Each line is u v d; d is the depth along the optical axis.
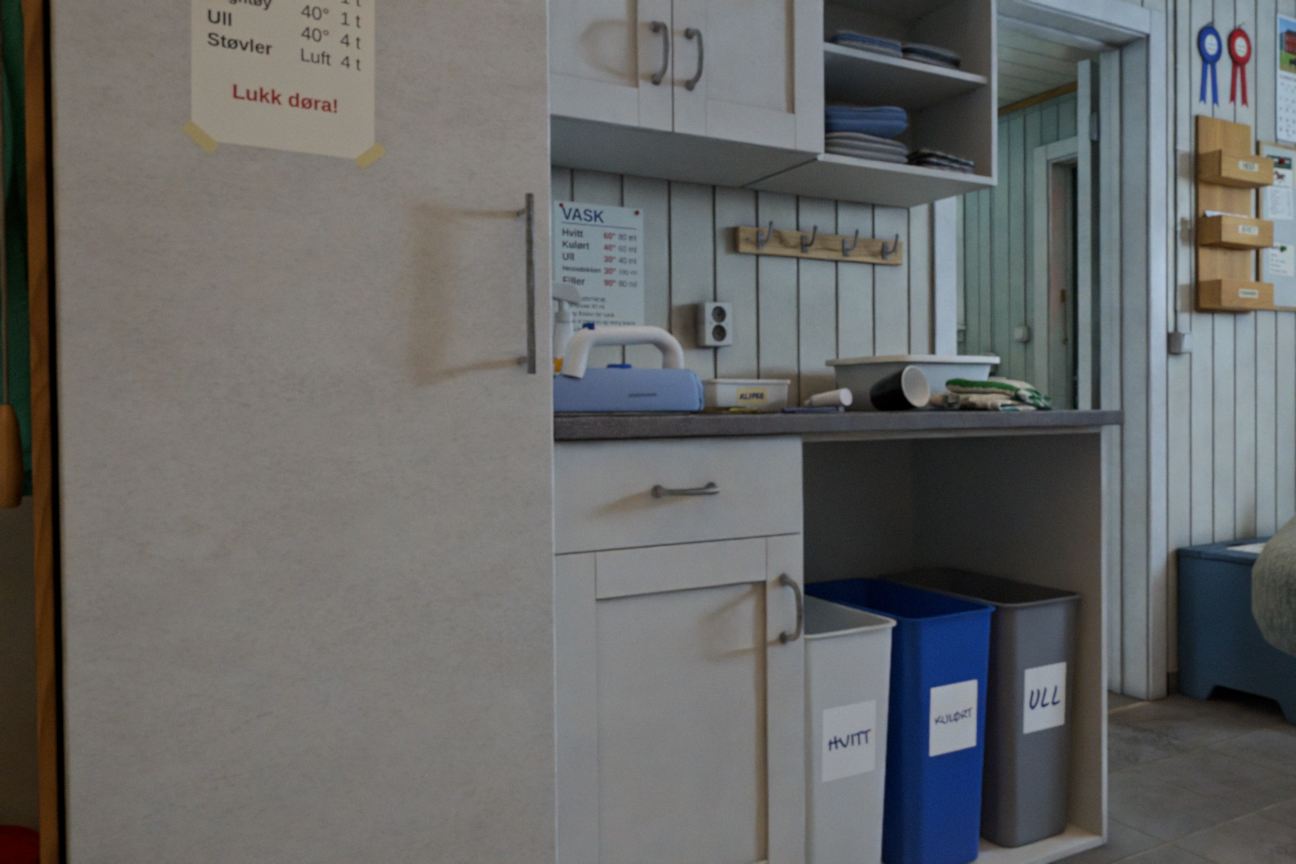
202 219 1.116
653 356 2.105
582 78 1.678
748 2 1.840
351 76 1.193
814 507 2.292
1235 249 3.091
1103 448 1.959
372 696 1.213
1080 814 2.014
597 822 1.408
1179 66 2.949
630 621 1.439
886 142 2.043
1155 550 2.913
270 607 1.155
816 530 2.295
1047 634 1.933
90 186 1.063
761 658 1.552
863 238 2.358
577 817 1.393
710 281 2.172
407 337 1.230
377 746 1.216
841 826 1.701
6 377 1.102
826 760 1.677
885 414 1.636
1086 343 3.080
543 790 1.324
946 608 1.976
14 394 1.200
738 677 1.532
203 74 1.115
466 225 1.265
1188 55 2.986
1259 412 3.182
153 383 1.094
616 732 1.430
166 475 1.101
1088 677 1.991
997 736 1.918
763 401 2.015
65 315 1.053
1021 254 4.616
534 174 1.309
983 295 4.827
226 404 1.130
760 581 1.550
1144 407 2.908
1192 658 2.939
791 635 1.540
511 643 1.300
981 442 2.235
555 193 1.992
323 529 1.183
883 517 2.393
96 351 1.067
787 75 1.885
